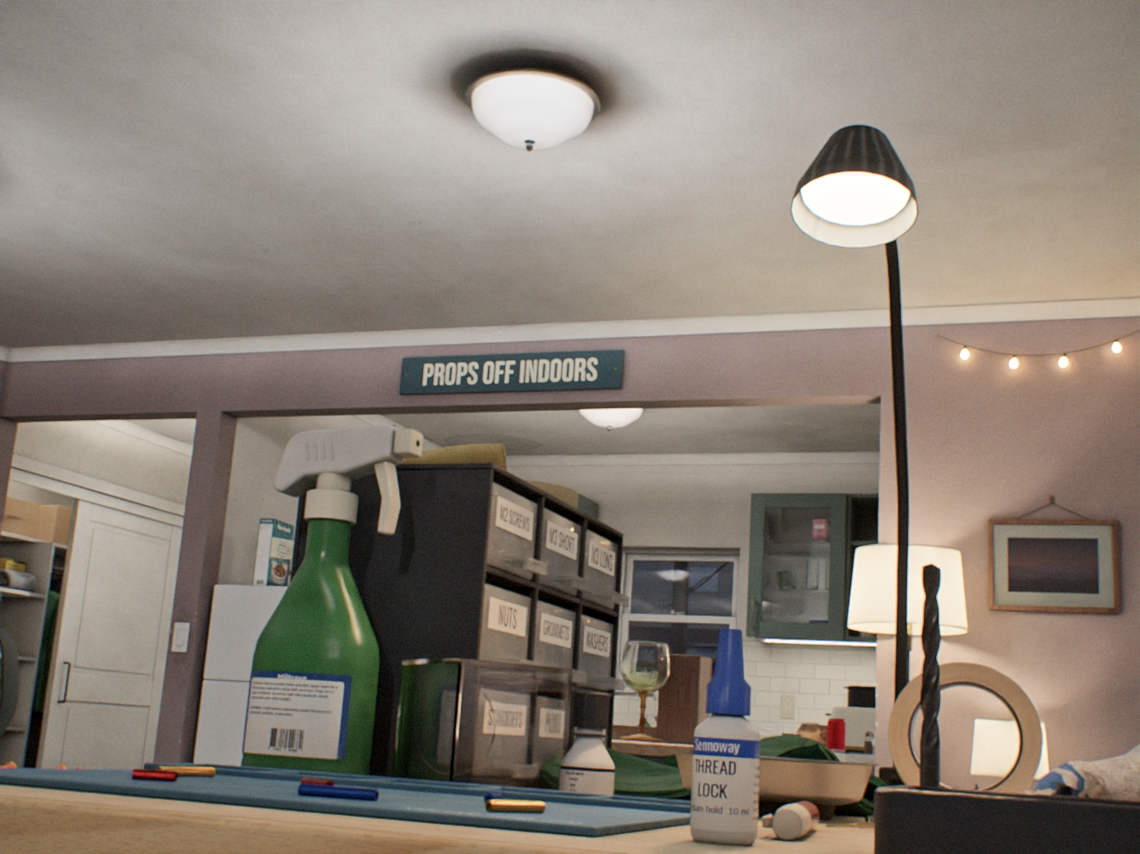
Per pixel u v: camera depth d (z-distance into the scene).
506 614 0.927
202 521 5.582
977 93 3.203
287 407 5.565
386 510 0.862
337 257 4.612
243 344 5.679
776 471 7.190
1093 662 4.337
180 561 5.575
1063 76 3.100
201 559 5.543
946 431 4.652
